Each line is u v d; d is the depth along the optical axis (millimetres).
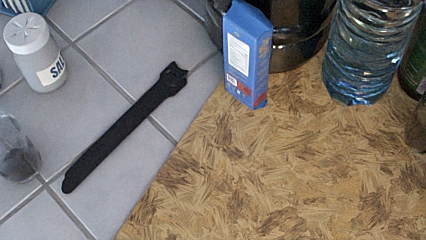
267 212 456
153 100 500
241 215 456
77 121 496
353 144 480
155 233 451
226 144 481
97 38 533
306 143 481
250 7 397
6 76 518
